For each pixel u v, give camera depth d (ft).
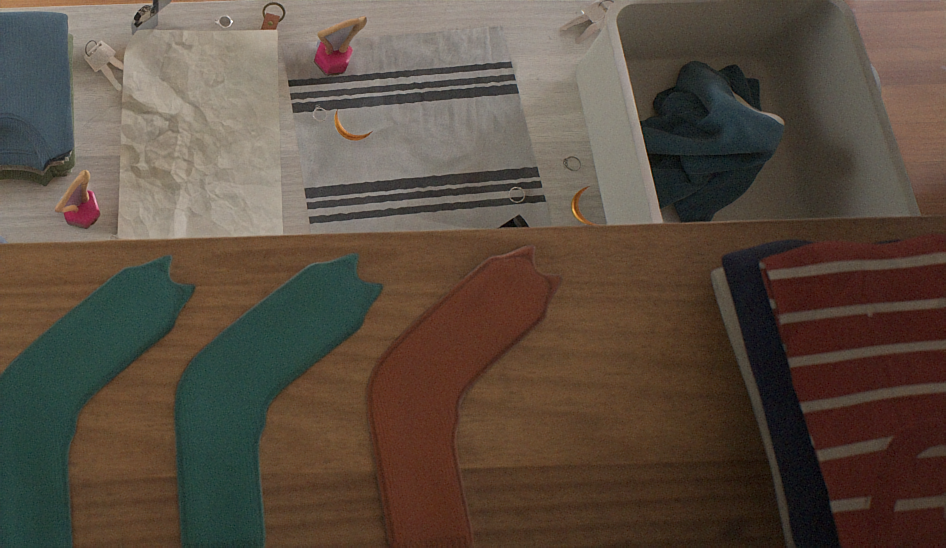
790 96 3.516
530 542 1.754
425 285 1.932
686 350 1.876
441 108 3.625
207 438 1.815
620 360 1.871
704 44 3.588
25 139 3.434
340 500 1.786
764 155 3.175
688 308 1.906
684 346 1.878
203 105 3.647
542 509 1.774
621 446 1.812
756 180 3.490
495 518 1.770
